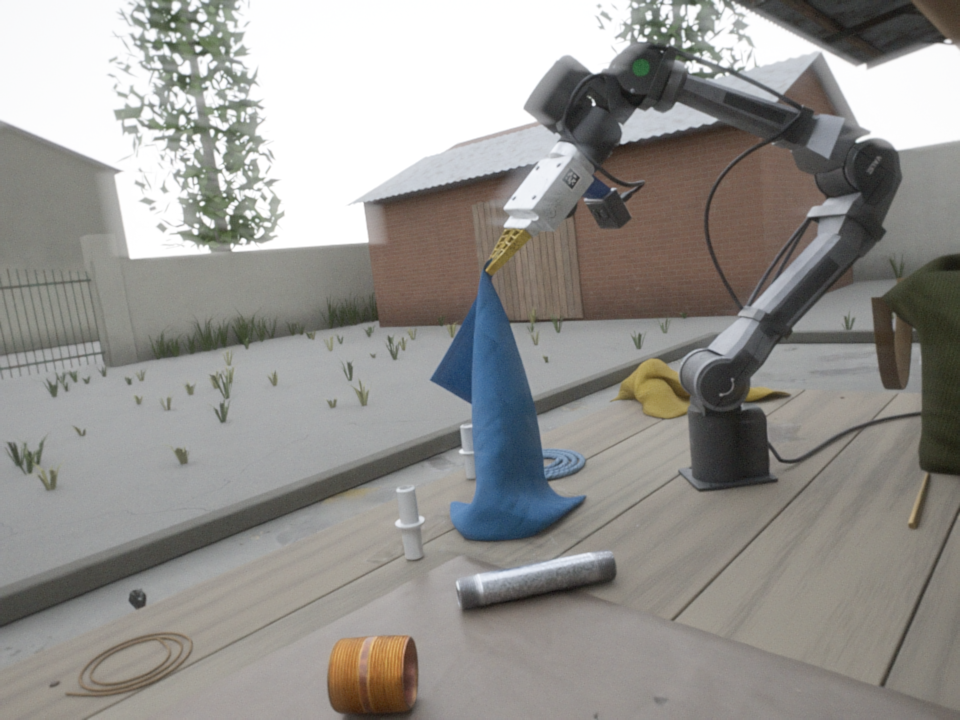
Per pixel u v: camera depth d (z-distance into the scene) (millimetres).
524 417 766
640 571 620
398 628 567
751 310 798
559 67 750
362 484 3654
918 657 454
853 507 705
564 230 10814
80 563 2675
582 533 719
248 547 2943
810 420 1038
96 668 558
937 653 456
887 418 986
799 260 799
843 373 4996
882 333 868
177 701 500
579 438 1086
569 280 10928
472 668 498
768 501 746
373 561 708
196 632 600
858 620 505
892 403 1079
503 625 553
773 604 540
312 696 488
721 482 804
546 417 4691
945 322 738
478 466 726
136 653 576
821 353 5866
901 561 583
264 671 525
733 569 604
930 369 754
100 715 493
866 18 4607
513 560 673
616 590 591
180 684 522
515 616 564
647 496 807
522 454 762
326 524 3116
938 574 555
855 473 799
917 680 432
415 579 653
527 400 774
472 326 792
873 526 656
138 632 612
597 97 770
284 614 616
